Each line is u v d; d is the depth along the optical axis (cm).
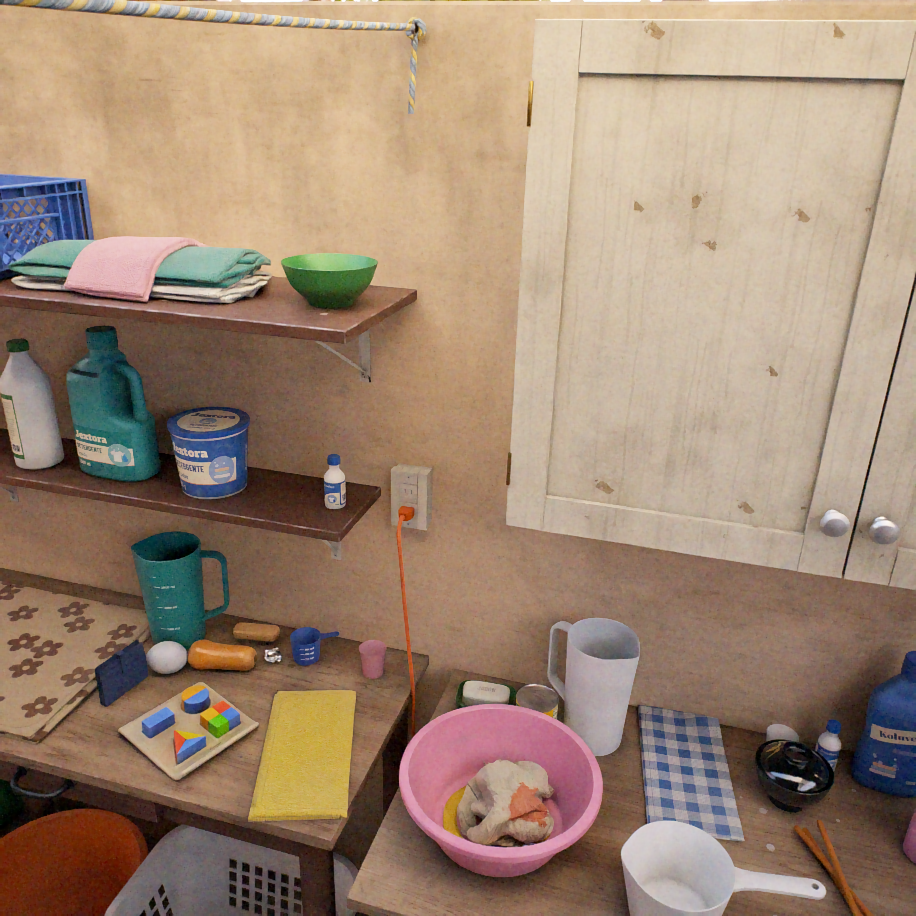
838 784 143.1
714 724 153.7
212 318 119.3
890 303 94.4
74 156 150.6
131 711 151.8
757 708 153.5
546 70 95.4
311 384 154.5
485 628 164.1
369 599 169.6
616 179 98.4
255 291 132.6
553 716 144.9
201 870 195.4
